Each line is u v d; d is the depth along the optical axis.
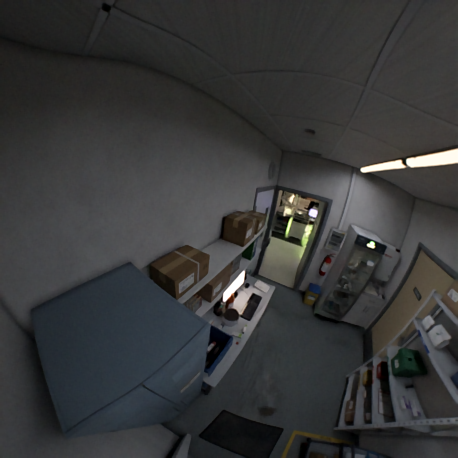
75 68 0.154
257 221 1.595
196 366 0.525
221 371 1.009
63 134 0.282
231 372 1.594
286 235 6.245
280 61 0.319
